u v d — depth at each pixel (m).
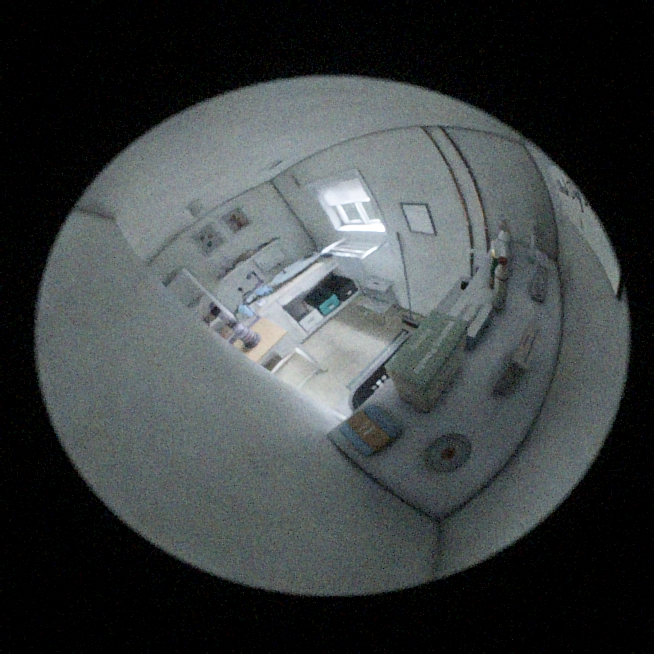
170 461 0.088
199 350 0.378
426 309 2.286
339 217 2.075
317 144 0.748
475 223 0.899
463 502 0.238
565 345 0.279
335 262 2.598
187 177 0.359
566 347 0.265
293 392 0.851
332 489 0.245
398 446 0.465
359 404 0.872
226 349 0.577
